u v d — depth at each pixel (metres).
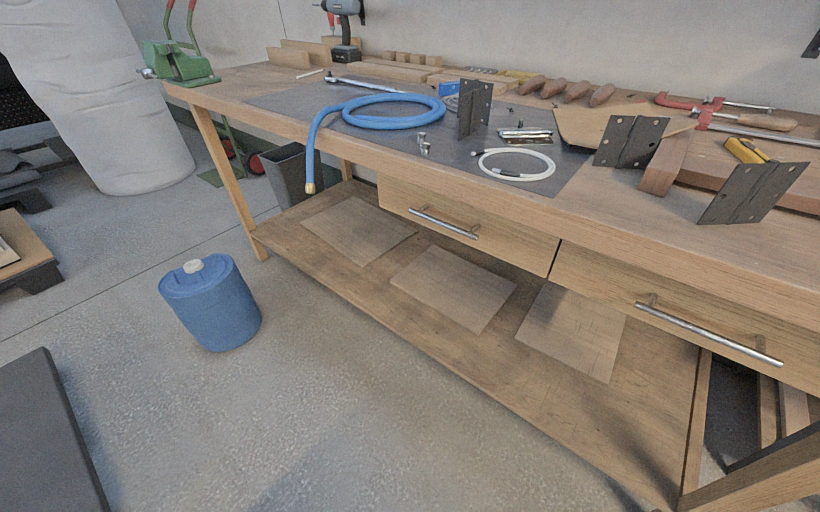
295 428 1.087
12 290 1.604
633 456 0.831
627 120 0.526
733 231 0.431
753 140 0.663
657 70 0.915
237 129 2.741
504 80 0.992
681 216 0.459
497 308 1.187
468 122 0.682
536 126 0.742
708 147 0.640
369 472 0.986
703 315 0.470
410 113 0.828
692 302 0.470
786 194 0.449
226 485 0.966
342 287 1.306
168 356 1.305
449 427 1.081
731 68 0.826
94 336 1.385
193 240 1.893
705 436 1.048
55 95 1.883
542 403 0.938
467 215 0.651
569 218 0.478
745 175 0.393
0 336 1.393
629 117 0.523
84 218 2.091
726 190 0.407
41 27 1.687
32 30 1.679
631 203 0.488
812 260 0.385
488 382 0.989
